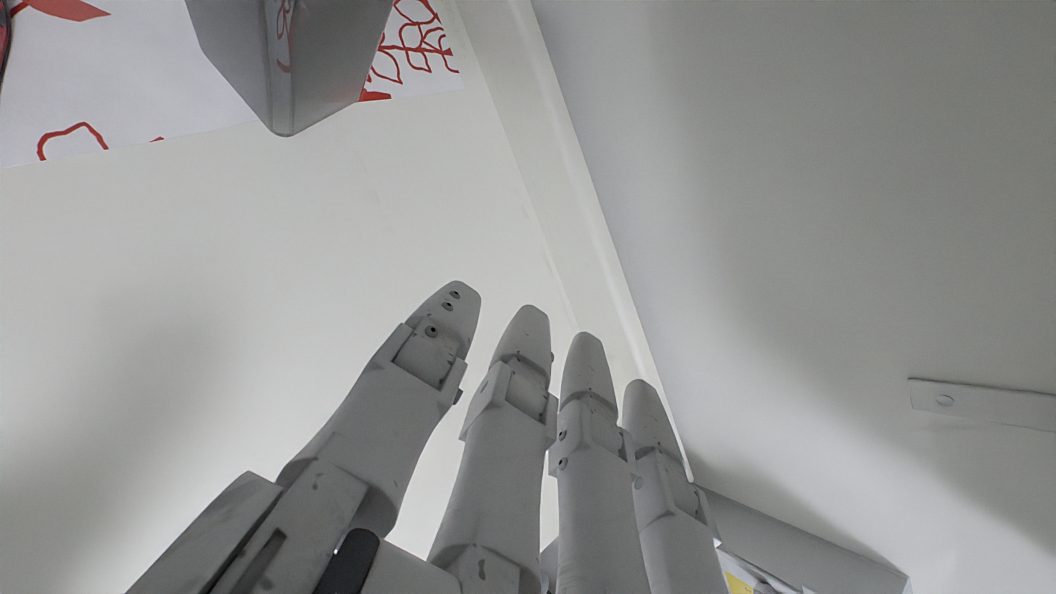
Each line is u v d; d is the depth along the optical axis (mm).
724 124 251
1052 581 218
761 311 285
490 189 364
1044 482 203
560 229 368
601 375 102
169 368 248
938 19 167
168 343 248
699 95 255
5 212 214
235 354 265
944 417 225
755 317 291
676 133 278
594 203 337
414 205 328
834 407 273
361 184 307
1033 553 219
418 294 329
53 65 223
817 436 292
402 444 51
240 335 267
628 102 297
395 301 319
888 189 202
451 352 74
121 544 236
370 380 57
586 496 67
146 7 244
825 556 314
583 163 332
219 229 262
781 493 342
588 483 69
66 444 225
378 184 314
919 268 206
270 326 276
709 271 304
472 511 50
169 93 249
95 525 230
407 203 325
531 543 51
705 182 277
